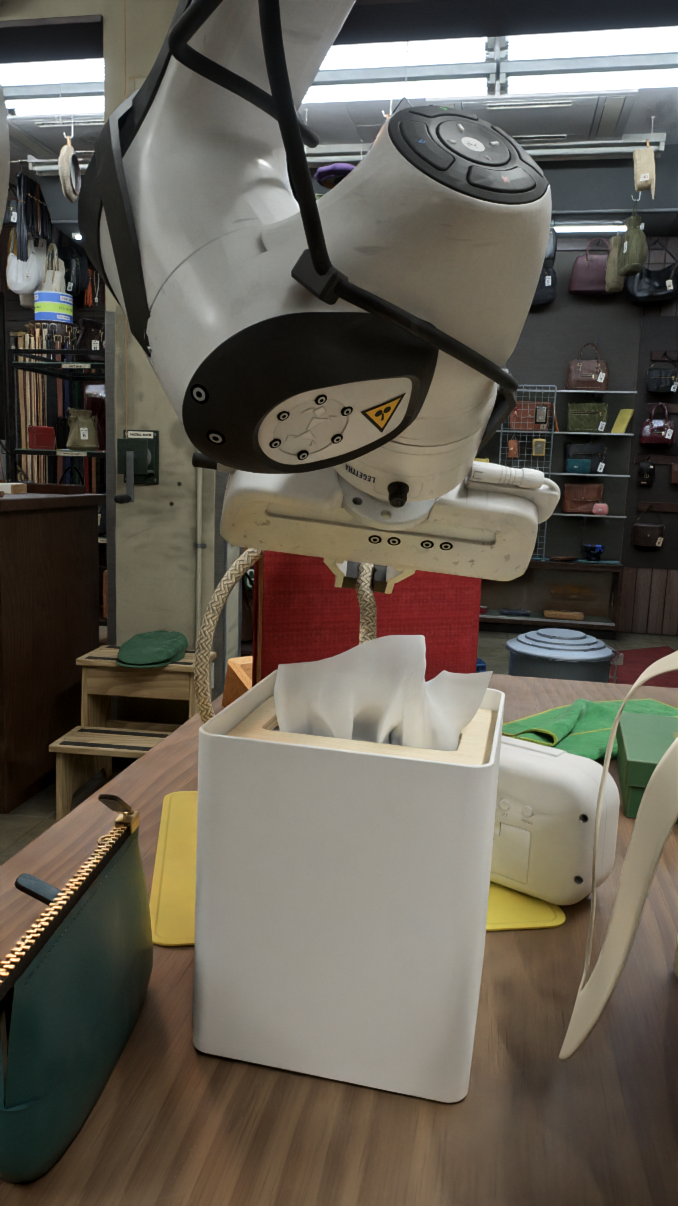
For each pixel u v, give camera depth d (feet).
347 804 1.196
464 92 13.441
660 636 18.974
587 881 1.743
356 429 1.216
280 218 1.174
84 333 13.756
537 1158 1.143
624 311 18.324
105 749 7.970
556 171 16.576
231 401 1.111
